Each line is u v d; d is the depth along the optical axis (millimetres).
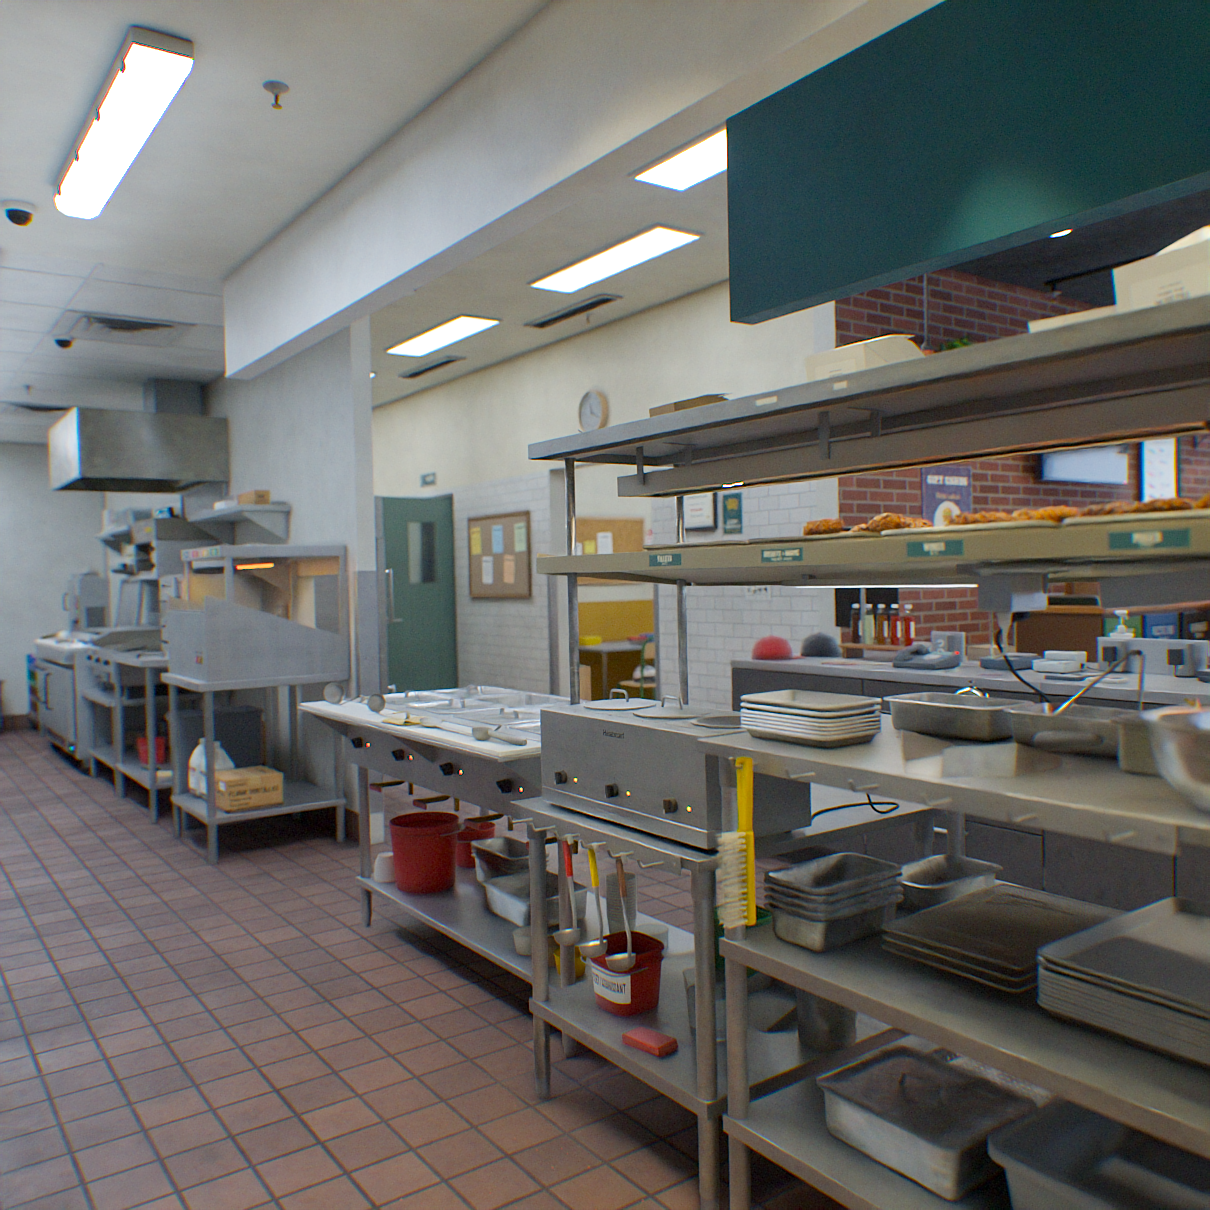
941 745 1837
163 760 6505
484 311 6598
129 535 8864
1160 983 1575
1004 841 3803
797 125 3018
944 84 2614
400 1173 2325
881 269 2790
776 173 3092
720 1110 2126
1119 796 1457
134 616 8425
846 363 2164
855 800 2570
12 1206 2235
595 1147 2413
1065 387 1931
